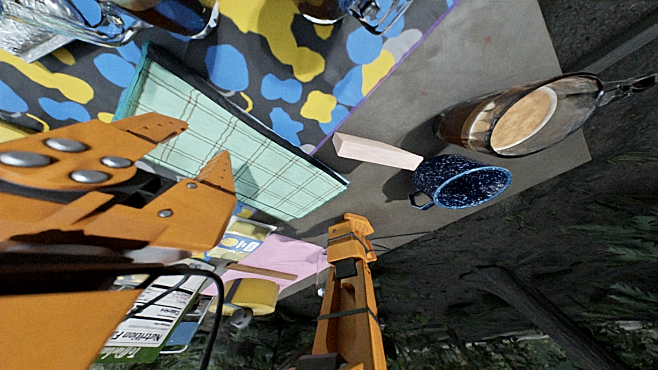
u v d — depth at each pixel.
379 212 0.301
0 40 0.119
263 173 0.219
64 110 0.166
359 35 0.138
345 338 0.125
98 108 0.166
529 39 0.146
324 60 0.149
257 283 0.465
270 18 0.129
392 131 0.197
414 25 0.136
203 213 0.067
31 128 0.176
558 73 0.165
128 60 0.142
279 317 3.759
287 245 0.363
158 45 0.134
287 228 0.321
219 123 0.172
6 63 0.140
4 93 0.154
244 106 0.171
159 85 0.148
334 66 0.152
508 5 0.131
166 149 0.189
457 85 0.168
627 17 0.755
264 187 0.235
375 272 2.327
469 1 0.129
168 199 0.059
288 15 0.129
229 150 0.194
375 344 0.107
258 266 0.427
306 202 0.261
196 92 0.151
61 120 0.172
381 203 0.284
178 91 0.151
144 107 0.159
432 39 0.143
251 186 0.233
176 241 0.054
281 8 0.126
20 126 0.164
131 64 0.144
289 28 0.134
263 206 0.268
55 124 0.175
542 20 0.138
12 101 0.159
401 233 0.352
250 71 0.151
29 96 0.157
